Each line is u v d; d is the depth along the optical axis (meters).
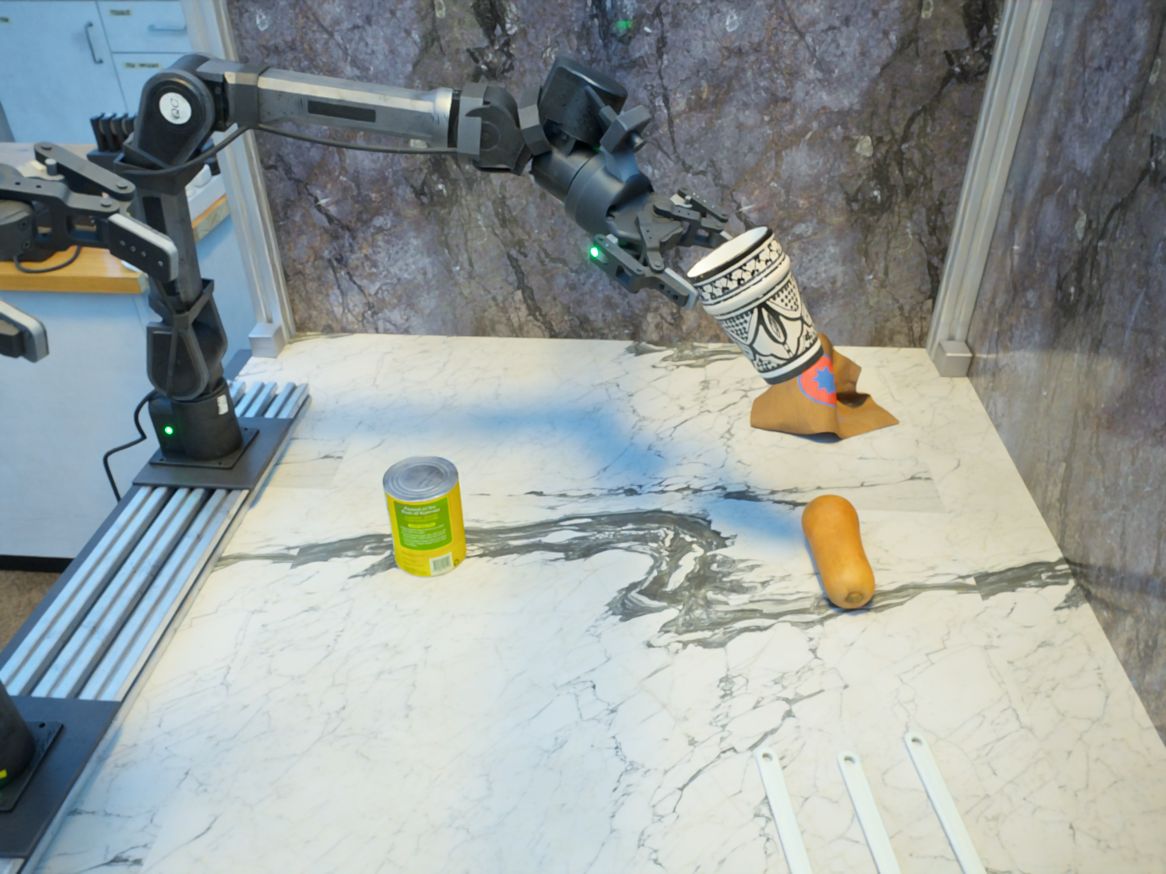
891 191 1.192
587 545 0.974
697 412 1.185
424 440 1.140
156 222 0.886
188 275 0.927
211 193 1.827
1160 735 0.764
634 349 1.325
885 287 1.268
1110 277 0.873
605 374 1.268
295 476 1.081
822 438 1.133
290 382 1.201
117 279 1.554
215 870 0.679
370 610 0.898
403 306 1.343
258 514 1.023
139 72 3.387
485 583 0.928
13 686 0.786
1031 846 0.687
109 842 0.699
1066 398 0.955
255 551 0.972
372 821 0.710
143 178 0.846
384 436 1.148
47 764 0.714
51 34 3.336
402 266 1.306
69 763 0.715
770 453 1.108
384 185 1.240
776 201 1.211
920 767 0.736
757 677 0.823
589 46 1.119
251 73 0.815
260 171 1.236
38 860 0.683
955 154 1.159
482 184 1.229
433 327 1.359
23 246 0.454
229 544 0.982
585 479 1.070
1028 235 1.065
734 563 0.948
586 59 1.128
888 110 1.135
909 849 0.686
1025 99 1.078
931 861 0.678
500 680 0.824
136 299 1.608
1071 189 0.960
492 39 1.123
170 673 0.835
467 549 0.971
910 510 1.016
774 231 1.235
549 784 0.736
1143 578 0.798
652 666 0.835
